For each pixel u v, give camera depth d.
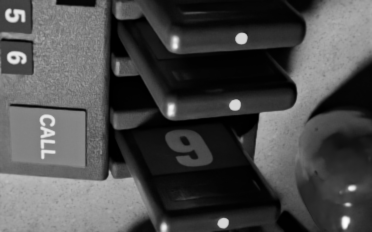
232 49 0.345
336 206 0.478
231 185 0.400
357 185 0.464
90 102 0.432
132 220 0.531
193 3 0.353
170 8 0.347
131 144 0.431
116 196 0.518
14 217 0.505
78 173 0.454
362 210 0.473
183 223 0.381
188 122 0.447
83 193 0.510
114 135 0.455
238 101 0.356
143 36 0.397
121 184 0.515
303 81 0.515
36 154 0.447
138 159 0.419
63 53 0.420
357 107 0.507
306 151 0.501
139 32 0.402
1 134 0.444
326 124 0.501
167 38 0.336
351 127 0.483
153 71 0.368
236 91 0.356
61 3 0.406
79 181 0.505
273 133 0.528
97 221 0.523
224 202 0.388
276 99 0.361
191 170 0.410
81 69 0.424
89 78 0.426
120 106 0.436
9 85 0.430
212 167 0.414
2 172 0.457
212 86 0.355
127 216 0.528
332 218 0.481
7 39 0.417
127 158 0.428
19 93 0.432
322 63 0.513
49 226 0.515
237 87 0.357
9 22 0.411
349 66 0.520
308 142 0.503
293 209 0.564
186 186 0.398
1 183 0.490
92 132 0.441
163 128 0.446
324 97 0.526
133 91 0.452
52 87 0.429
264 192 0.397
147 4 0.362
